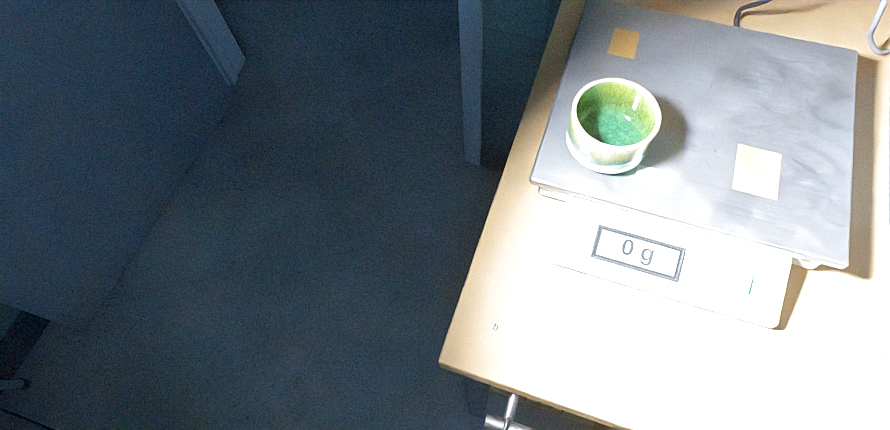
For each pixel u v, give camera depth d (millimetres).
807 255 627
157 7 1524
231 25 2137
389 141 1862
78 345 1610
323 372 1538
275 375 1542
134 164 1610
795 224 642
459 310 680
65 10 1276
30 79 1245
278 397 1515
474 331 668
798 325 650
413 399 1494
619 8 802
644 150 639
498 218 732
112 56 1431
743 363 634
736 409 613
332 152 1855
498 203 741
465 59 1368
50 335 1628
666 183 674
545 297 681
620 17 795
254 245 1720
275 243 1720
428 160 1821
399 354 1549
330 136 1884
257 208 1777
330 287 1647
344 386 1518
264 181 1820
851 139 687
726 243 655
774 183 666
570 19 877
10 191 1277
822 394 616
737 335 648
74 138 1395
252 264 1693
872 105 776
